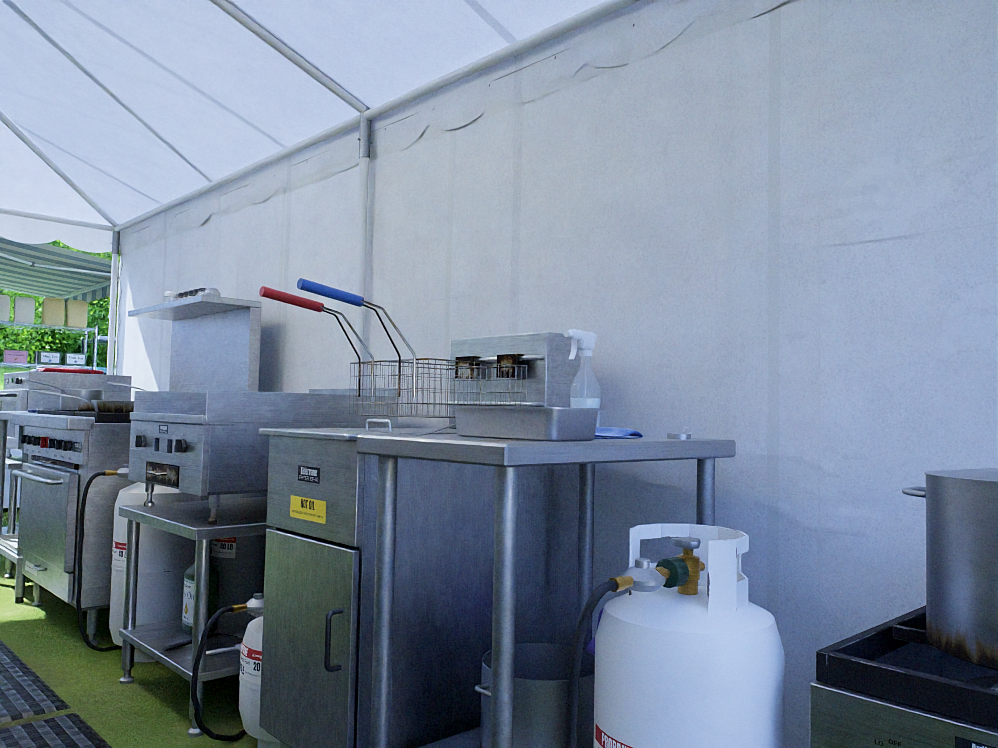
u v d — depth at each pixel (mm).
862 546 1742
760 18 1987
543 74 2532
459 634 1886
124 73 3471
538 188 2530
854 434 1765
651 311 2183
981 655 1119
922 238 1687
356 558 1700
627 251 2254
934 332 1662
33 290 8789
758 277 1953
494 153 2685
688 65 2140
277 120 3500
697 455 1736
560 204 2452
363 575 1706
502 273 2629
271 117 3489
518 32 2558
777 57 1948
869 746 1108
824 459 1808
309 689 1792
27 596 3904
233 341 3685
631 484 2199
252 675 2138
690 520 2065
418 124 3003
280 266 3740
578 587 2084
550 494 2112
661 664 1210
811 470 1829
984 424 1582
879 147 1759
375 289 3158
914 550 1669
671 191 2158
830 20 1853
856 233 1782
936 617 1203
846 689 1225
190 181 4383
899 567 1688
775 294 1917
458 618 1885
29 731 2288
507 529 1386
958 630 1153
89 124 4047
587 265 2359
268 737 2120
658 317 2166
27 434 3719
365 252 3179
